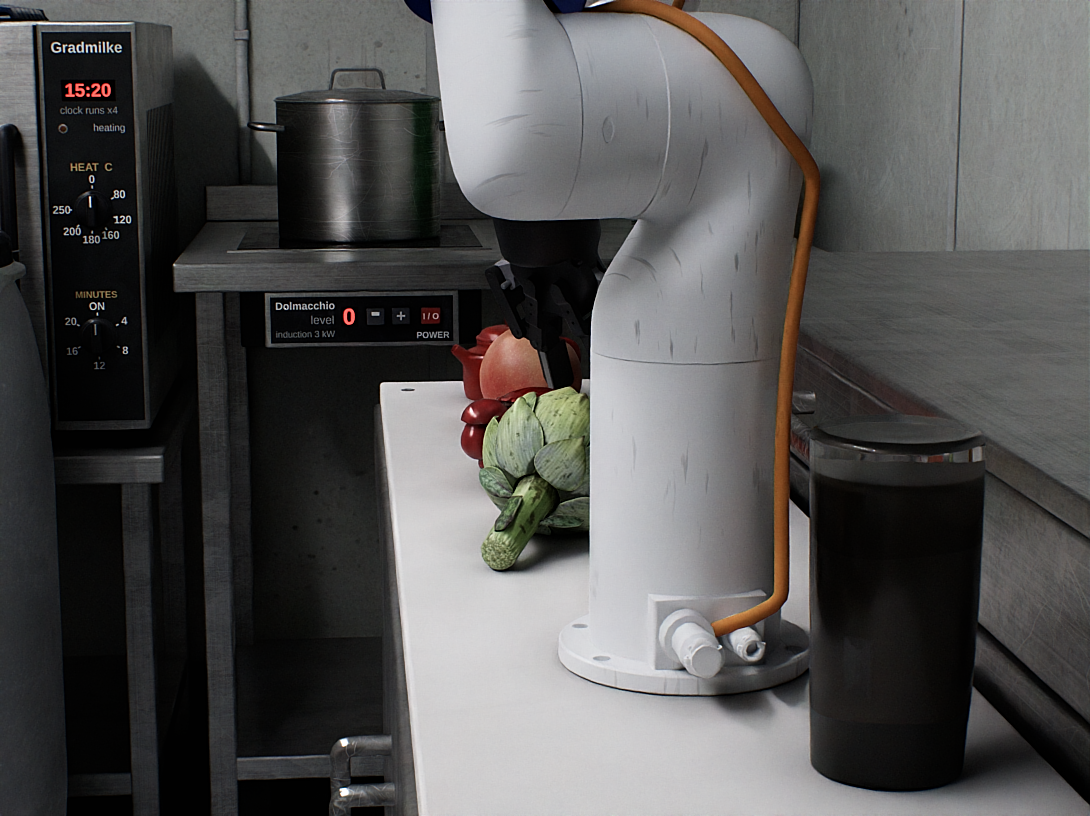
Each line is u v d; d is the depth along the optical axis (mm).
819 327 1337
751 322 925
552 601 1095
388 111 2828
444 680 959
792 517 1289
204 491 2726
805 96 922
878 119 2847
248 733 2901
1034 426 989
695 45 904
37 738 2390
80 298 2681
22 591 2341
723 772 837
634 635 953
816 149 3228
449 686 950
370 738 1394
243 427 3260
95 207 2638
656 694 938
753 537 946
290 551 3421
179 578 3295
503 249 1434
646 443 933
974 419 1008
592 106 878
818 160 3216
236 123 3285
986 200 2370
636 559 946
